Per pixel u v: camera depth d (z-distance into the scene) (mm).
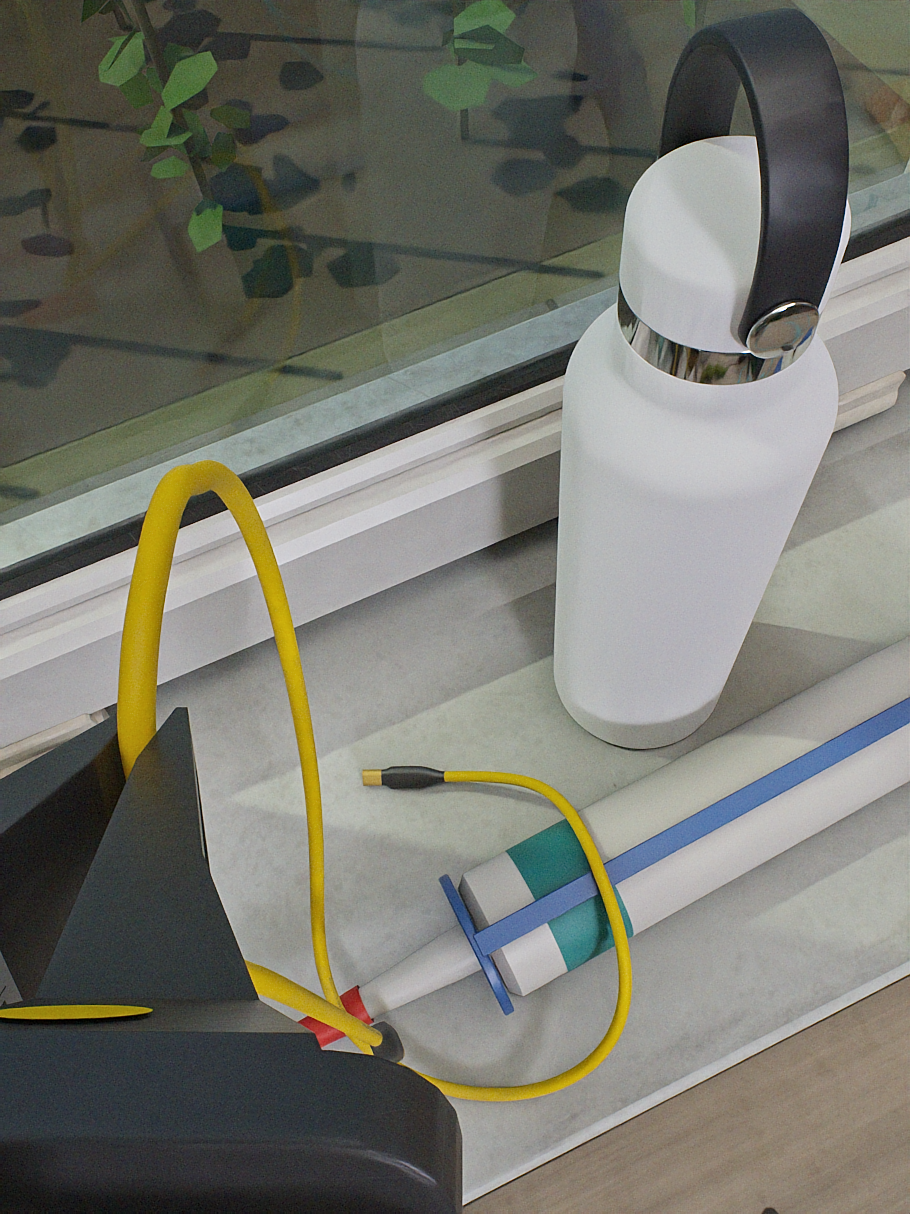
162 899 82
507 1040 359
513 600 448
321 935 314
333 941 381
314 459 352
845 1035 409
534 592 449
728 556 269
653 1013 360
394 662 437
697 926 373
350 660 440
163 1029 50
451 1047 360
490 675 431
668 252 202
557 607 362
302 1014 369
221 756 422
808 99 173
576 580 316
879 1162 386
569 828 353
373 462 355
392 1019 366
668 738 398
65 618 346
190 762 108
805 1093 400
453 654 437
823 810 352
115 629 349
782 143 174
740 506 247
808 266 189
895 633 425
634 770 405
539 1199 389
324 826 404
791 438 239
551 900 332
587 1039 357
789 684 417
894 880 376
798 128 173
